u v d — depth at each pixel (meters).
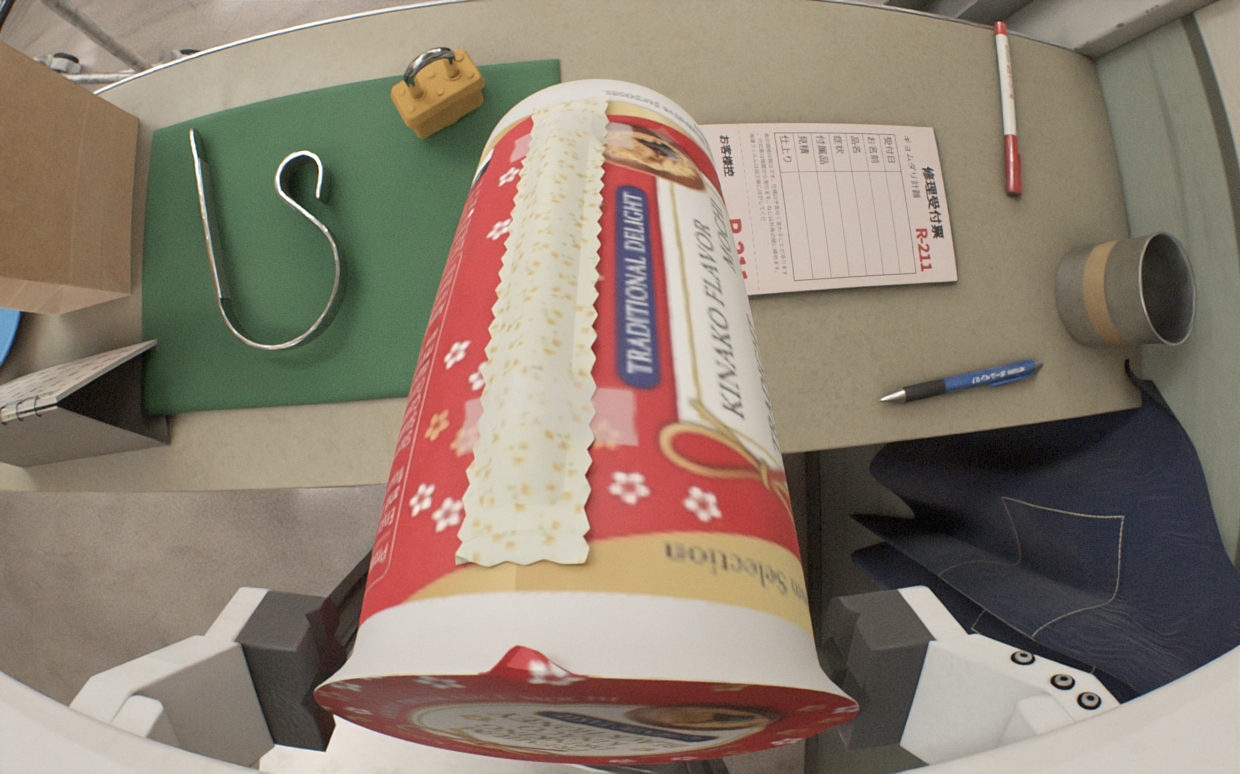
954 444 0.765
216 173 0.394
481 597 0.069
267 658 0.077
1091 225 0.466
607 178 0.110
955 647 0.081
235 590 1.278
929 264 0.443
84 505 1.225
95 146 0.328
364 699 0.074
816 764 1.351
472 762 0.498
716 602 0.071
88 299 0.377
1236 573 0.317
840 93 0.439
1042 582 0.546
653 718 0.076
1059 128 0.461
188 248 0.393
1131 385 0.476
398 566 0.077
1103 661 0.376
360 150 0.405
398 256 0.411
